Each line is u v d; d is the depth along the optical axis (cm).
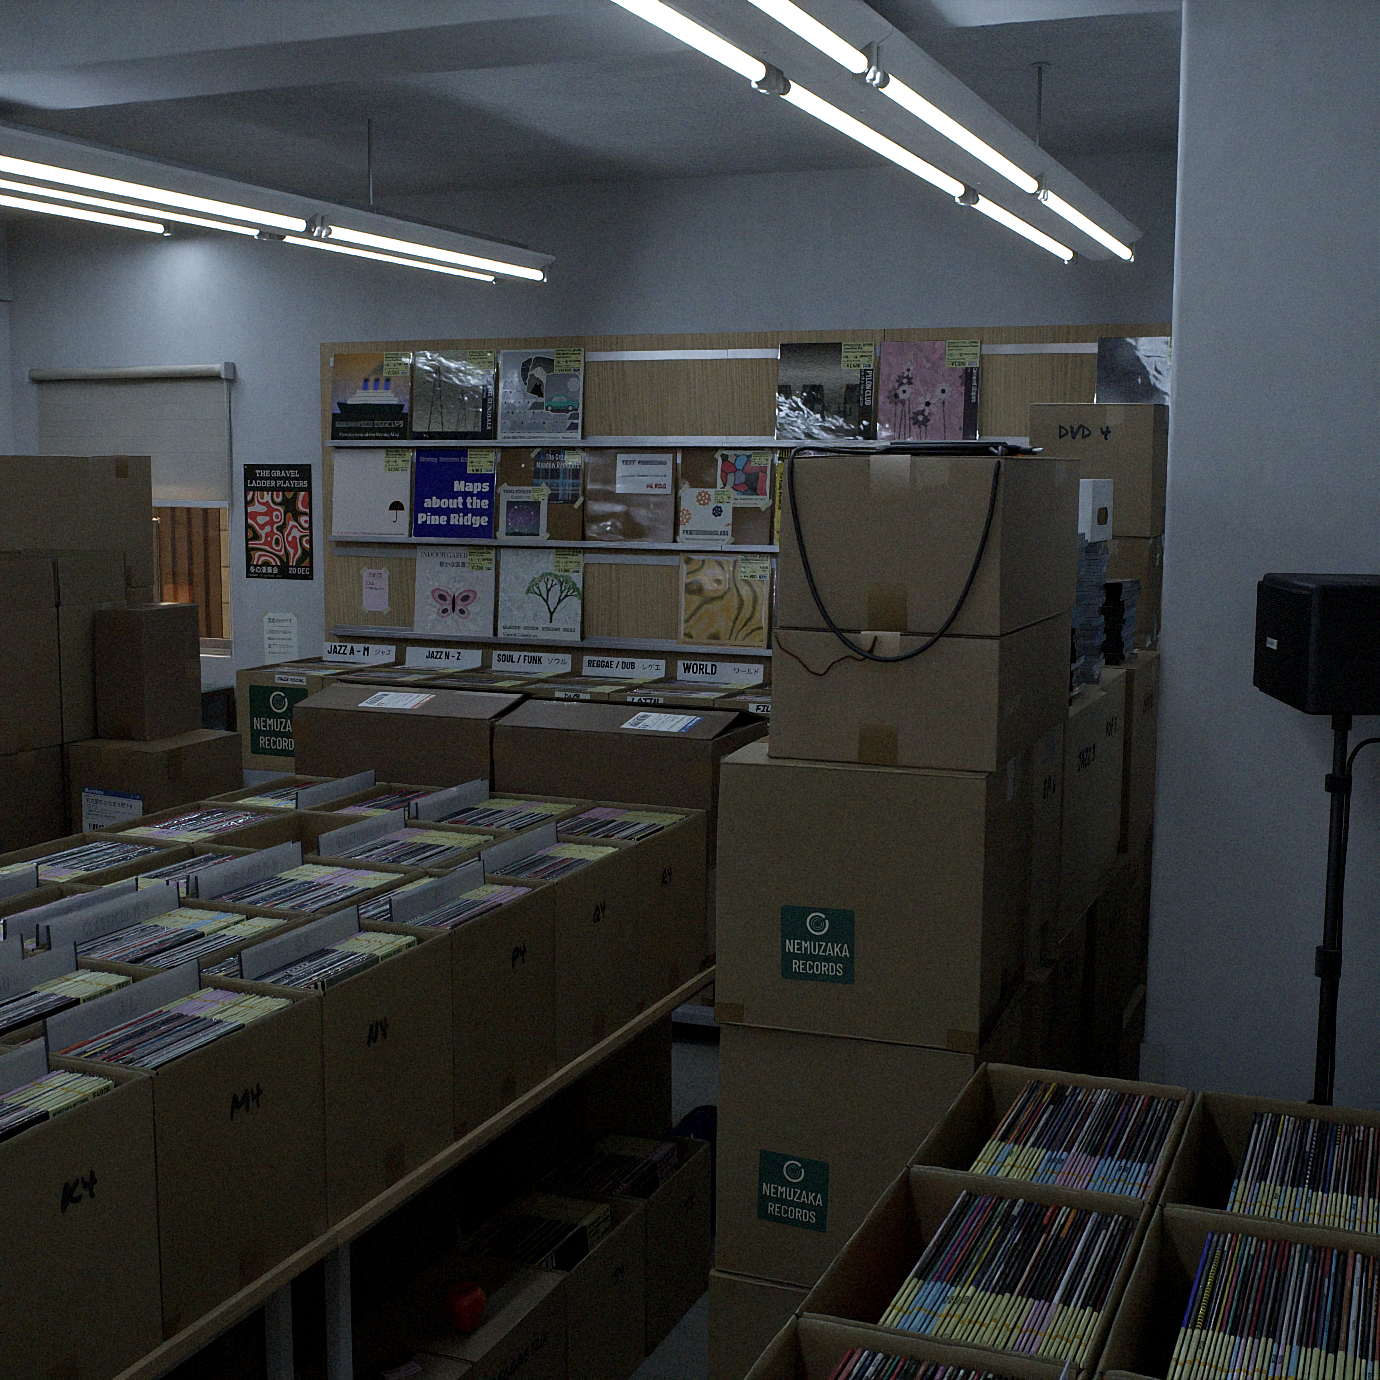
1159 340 523.8
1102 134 495.1
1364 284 222.0
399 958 254.6
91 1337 197.0
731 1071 231.4
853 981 222.2
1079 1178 179.0
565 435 598.1
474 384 610.7
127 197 385.8
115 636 440.9
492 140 511.5
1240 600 232.2
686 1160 386.4
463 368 612.1
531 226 600.5
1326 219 222.8
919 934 218.8
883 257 555.9
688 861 355.1
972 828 214.9
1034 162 362.4
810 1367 146.8
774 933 225.2
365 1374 283.8
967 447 233.6
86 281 673.7
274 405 647.7
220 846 326.2
